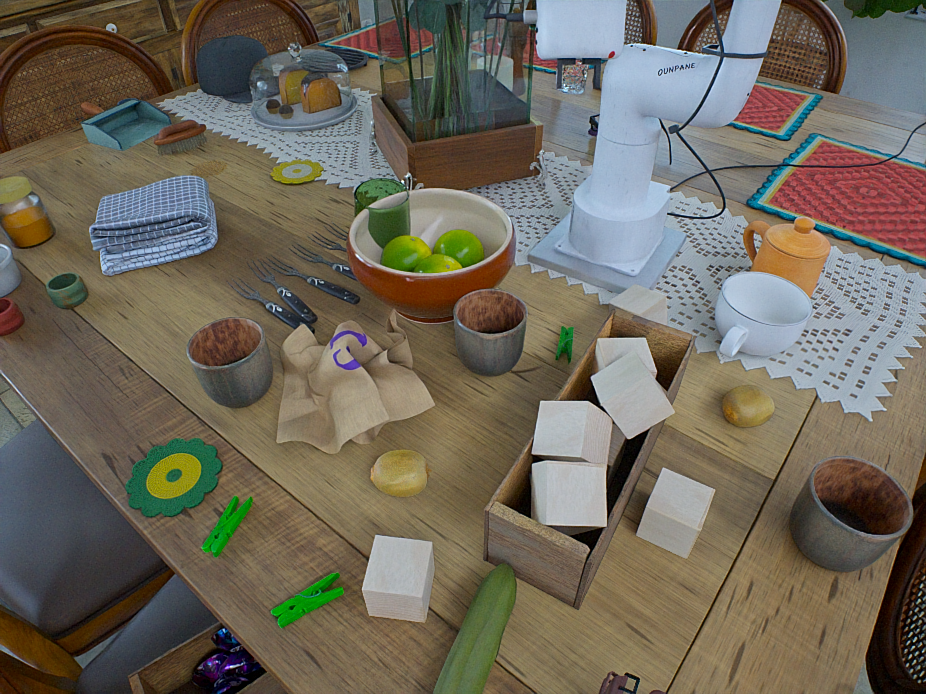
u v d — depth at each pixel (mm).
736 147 1195
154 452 652
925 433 661
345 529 588
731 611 522
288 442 667
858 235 950
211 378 652
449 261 765
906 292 848
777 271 788
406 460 595
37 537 925
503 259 743
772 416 684
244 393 675
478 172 1016
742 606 525
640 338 629
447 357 763
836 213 1002
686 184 1083
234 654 720
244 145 1230
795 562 553
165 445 665
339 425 649
